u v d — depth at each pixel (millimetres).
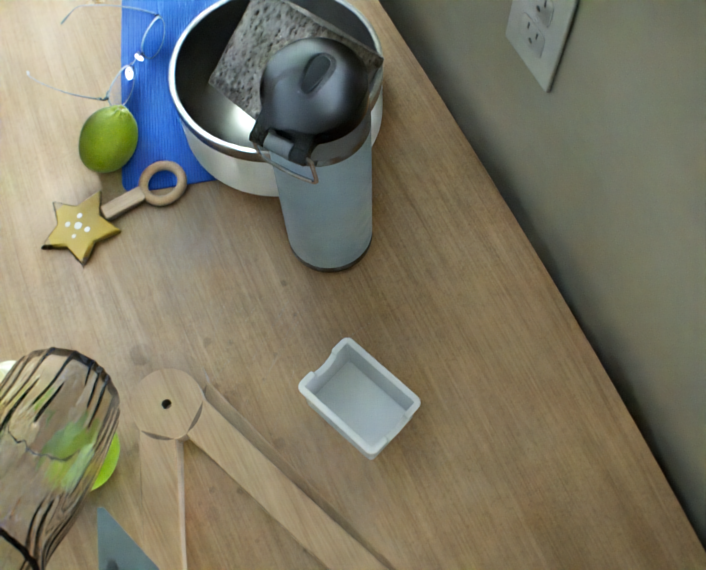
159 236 784
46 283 765
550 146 696
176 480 657
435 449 702
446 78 863
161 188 804
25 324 749
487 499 684
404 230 784
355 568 628
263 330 745
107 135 759
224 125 813
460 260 771
